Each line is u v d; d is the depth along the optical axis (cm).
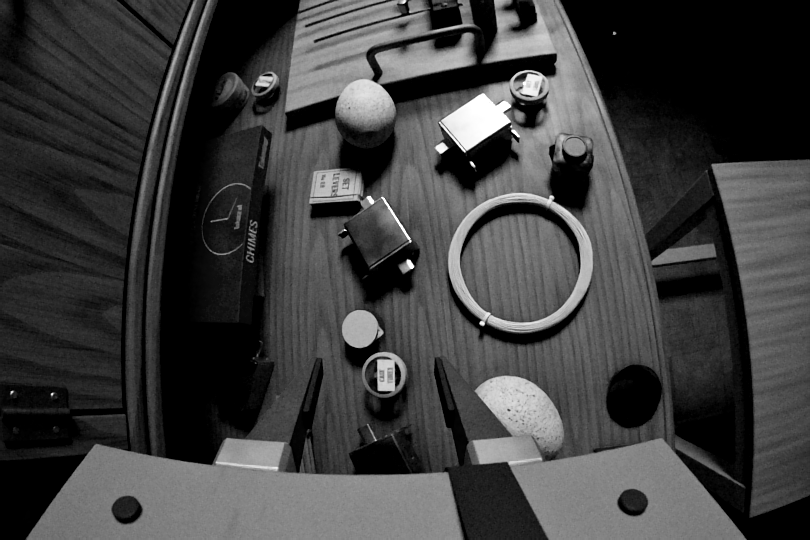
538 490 6.5
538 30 34.5
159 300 20.9
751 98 89.4
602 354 28.6
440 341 32.2
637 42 104.1
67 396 13.4
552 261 31.3
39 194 13.2
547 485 6.6
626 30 106.0
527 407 24.1
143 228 20.3
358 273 35.5
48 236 13.7
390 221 32.6
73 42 14.4
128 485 5.6
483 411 10.6
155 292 20.7
